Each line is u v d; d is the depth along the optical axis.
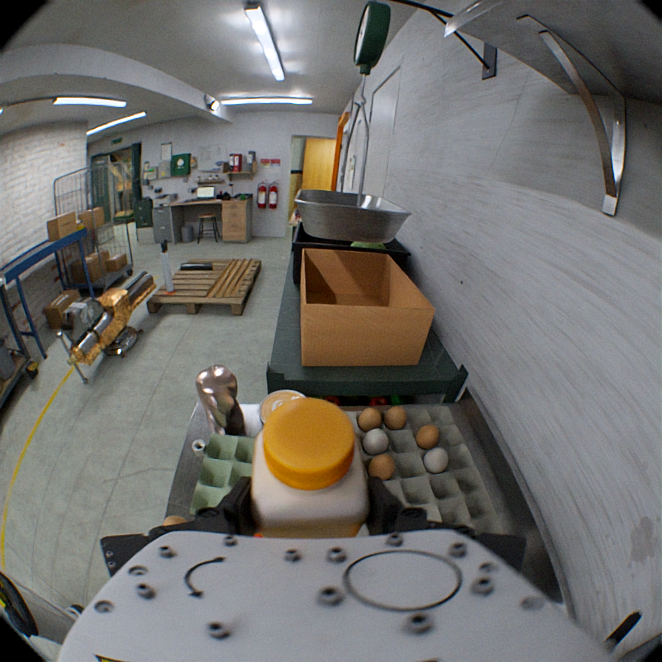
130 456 1.107
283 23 0.851
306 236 1.166
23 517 0.412
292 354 0.614
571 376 0.314
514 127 0.381
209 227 4.506
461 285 0.644
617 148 0.173
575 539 0.221
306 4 0.649
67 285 2.040
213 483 0.368
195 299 2.319
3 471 0.508
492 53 0.346
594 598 0.115
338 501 0.107
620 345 0.229
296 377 0.554
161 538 0.051
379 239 0.500
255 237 4.664
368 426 0.471
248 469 0.385
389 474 0.391
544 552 0.253
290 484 0.098
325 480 0.098
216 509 0.089
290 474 0.095
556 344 0.349
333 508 0.105
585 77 0.138
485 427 0.486
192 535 0.058
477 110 0.485
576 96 0.204
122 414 1.311
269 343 2.133
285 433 0.103
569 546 0.225
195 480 0.367
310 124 3.732
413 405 0.577
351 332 0.553
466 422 0.545
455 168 0.634
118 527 0.761
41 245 1.501
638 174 0.157
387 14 0.264
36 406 1.065
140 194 3.876
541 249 0.377
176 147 3.546
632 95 0.089
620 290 0.228
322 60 1.478
